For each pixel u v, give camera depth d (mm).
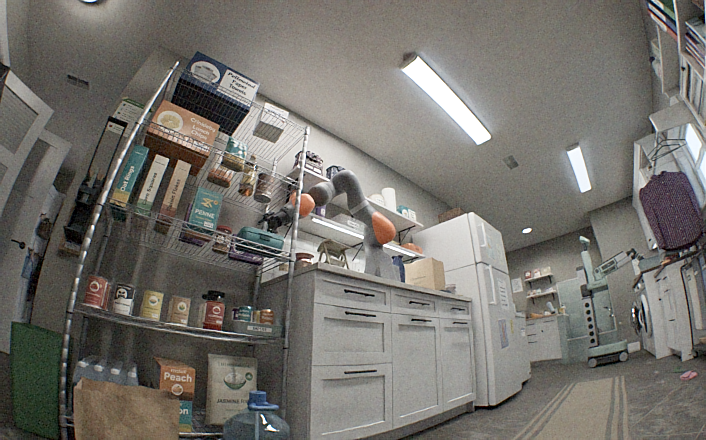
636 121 2017
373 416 1176
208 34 1573
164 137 1131
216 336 1368
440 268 2276
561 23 1373
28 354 511
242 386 1049
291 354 1192
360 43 1737
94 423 415
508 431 1184
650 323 1966
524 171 3040
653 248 2894
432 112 2325
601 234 3644
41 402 479
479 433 1246
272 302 1467
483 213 4048
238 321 1056
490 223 4363
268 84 2045
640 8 981
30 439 344
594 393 1442
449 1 1404
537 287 4939
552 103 2069
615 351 2381
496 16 1449
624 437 617
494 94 2078
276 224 1463
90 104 1908
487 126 2431
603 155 2604
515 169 3017
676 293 1417
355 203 1802
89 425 402
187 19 1432
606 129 2226
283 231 1884
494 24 1507
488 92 2066
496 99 2124
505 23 1484
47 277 842
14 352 465
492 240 2554
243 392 1035
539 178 3150
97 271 1010
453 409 1709
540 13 1351
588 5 1170
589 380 1937
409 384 1404
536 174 3078
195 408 1145
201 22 1477
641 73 1500
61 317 844
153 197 1023
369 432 1119
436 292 1794
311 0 1432
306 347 1122
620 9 1082
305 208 1539
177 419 586
